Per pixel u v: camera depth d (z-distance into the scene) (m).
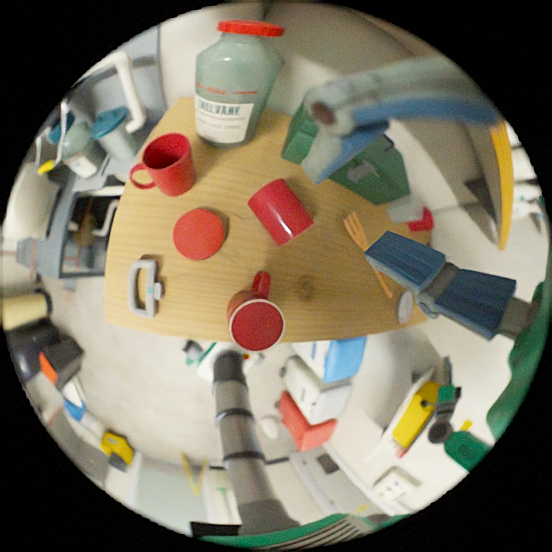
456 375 0.343
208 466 0.983
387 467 0.356
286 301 0.330
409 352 0.654
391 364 0.742
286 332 0.332
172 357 1.011
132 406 0.823
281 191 0.236
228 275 0.293
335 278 0.369
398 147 0.330
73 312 0.663
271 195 0.234
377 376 0.807
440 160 0.278
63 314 0.597
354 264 0.389
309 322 0.349
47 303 0.446
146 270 0.241
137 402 0.852
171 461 0.848
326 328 0.365
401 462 0.308
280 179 0.239
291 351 1.331
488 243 0.291
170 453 0.876
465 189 0.312
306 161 0.058
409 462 0.264
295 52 0.114
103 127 0.123
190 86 0.193
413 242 0.062
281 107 0.300
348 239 0.382
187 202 0.262
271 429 1.126
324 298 0.360
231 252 0.293
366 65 0.104
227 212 0.288
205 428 1.063
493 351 0.195
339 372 0.822
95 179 0.279
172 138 0.171
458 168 0.251
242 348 0.206
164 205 0.248
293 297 0.335
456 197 0.392
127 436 0.703
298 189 0.335
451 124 0.125
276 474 1.032
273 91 0.243
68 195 0.255
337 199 0.371
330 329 0.370
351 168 0.292
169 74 0.126
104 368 0.761
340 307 0.377
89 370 0.677
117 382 0.800
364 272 0.403
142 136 0.291
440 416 0.148
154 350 0.963
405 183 0.293
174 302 0.260
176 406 0.990
